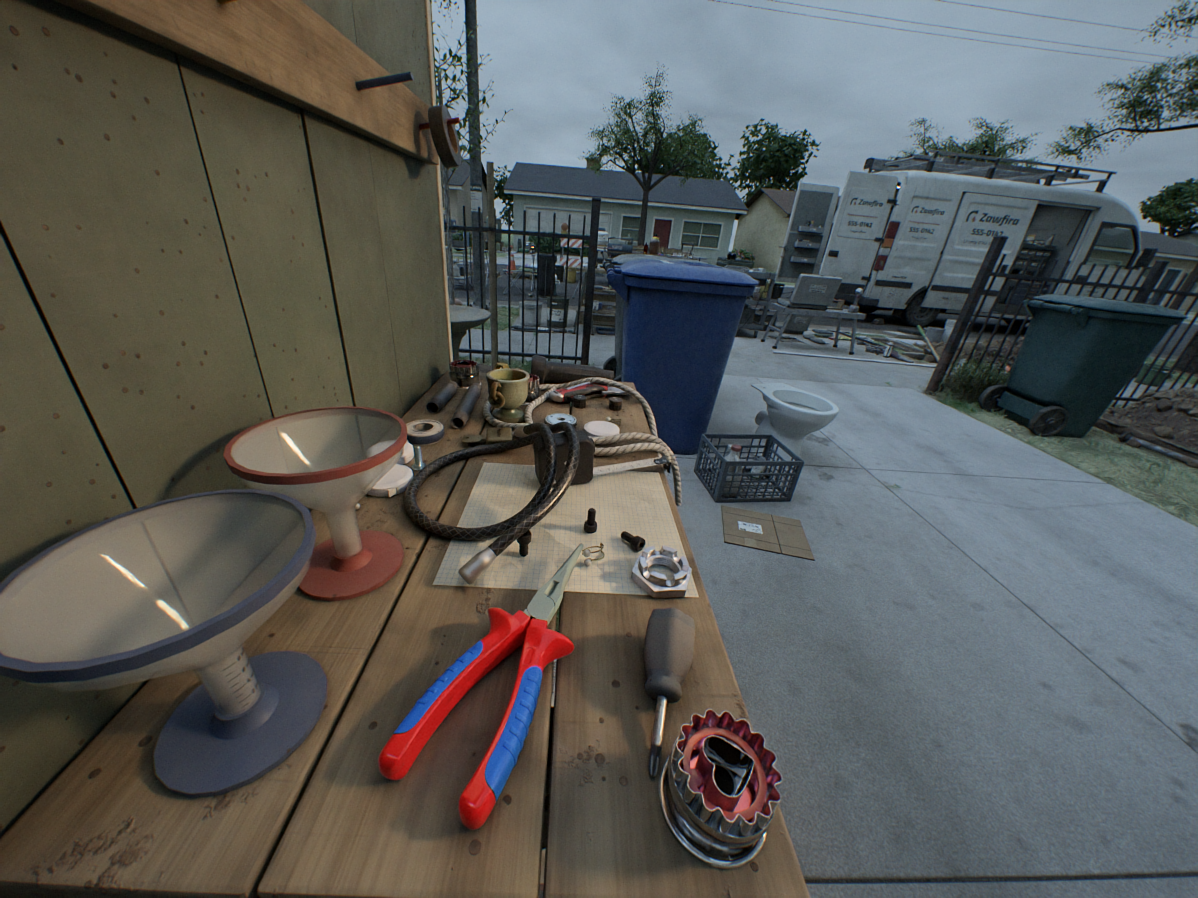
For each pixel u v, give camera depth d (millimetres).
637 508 450
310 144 374
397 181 557
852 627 1411
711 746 215
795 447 2356
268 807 201
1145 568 1807
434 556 364
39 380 193
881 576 1648
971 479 2457
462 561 360
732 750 208
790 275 9365
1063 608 1556
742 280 1956
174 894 173
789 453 2091
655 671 258
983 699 1204
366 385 508
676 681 254
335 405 447
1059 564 1793
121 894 173
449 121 565
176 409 264
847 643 1351
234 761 212
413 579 338
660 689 250
